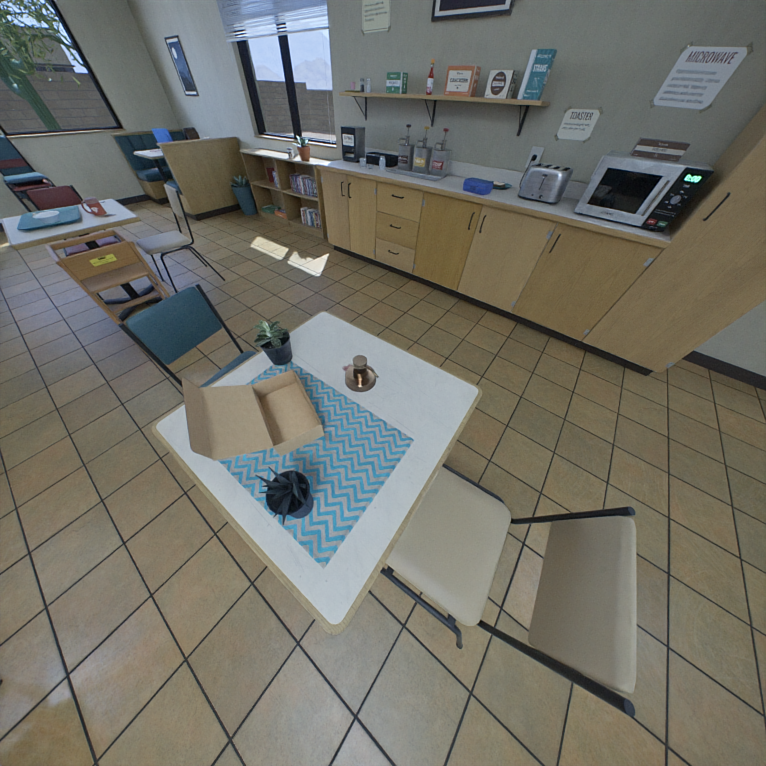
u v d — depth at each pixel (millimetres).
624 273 1566
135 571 1054
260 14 2384
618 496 1312
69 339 2005
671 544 1168
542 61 1478
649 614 1002
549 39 1497
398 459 650
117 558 1081
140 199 4438
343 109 2503
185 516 1201
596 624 437
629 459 1451
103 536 1133
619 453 1474
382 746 780
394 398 777
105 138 3786
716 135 1349
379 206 2354
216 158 3586
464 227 2005
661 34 1270
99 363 1839
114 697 825
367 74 2191
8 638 905
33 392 1651
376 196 2311
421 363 878
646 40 1306
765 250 1180
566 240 1651
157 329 973
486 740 792
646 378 1885
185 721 799
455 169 2226
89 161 3778
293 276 2738
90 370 1792
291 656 908
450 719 820
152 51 3614
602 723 816
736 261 1256
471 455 1450
